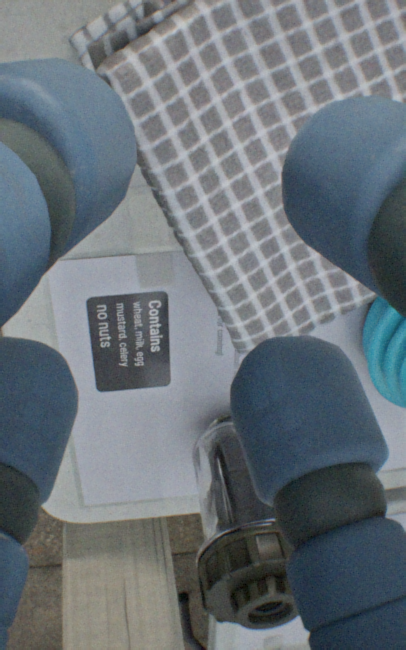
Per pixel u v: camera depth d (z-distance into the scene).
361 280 0.085
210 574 0.362
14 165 0.060
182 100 0.259
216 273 0.302
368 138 0.081
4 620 0.097
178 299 0.400
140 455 0.474
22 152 0.066
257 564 0.345
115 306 0.397
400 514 0.563
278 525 0.111
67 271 0.379
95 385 0.431
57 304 0.391
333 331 0.431
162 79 0.251
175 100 0.257
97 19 0.289
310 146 0.089
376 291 0.086
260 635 0.659
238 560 0.352
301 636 0.673
